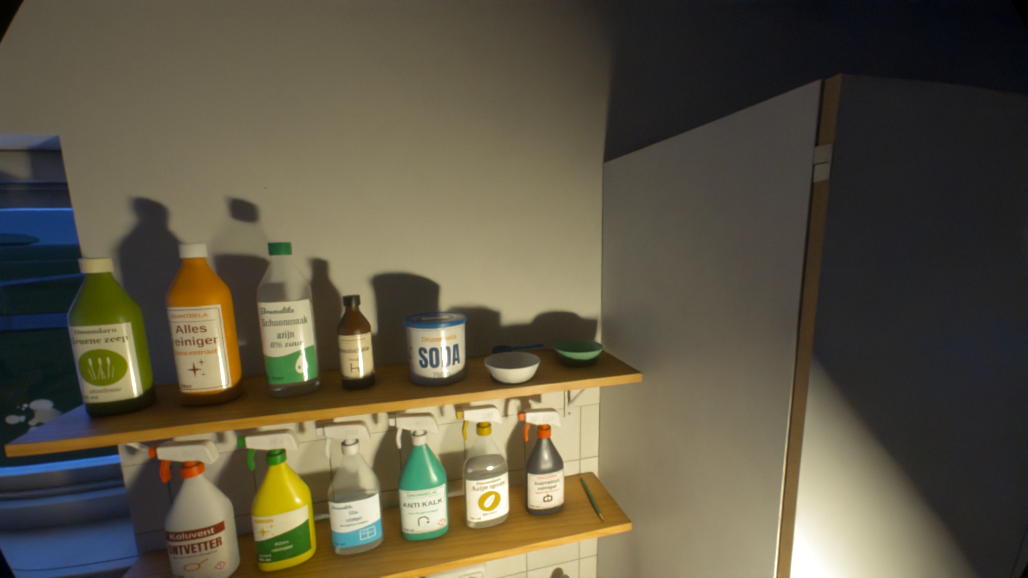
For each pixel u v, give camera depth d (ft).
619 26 2.970
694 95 3.205
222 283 2.229
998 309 1.765
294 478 2.508
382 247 2.778
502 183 2.922
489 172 2.887
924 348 1.683
